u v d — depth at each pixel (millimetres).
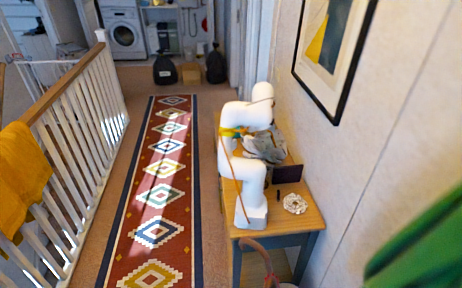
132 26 4497
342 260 945
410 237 424
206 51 4901
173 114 3271
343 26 819
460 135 480
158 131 2952
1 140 1146
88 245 1794
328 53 924
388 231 690
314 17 1015
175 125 3063
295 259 1477
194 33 5084
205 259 1732
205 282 1611
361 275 830
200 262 1709
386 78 660
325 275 1096
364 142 768
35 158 1343
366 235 789
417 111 572
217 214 2035
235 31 3498
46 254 1406
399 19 605
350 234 879
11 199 1149
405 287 461
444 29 497
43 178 1395
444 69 502
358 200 808
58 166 1610
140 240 1829
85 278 1613
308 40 1083
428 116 545
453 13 478
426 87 545
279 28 1486
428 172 554
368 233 778
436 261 375
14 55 2590
